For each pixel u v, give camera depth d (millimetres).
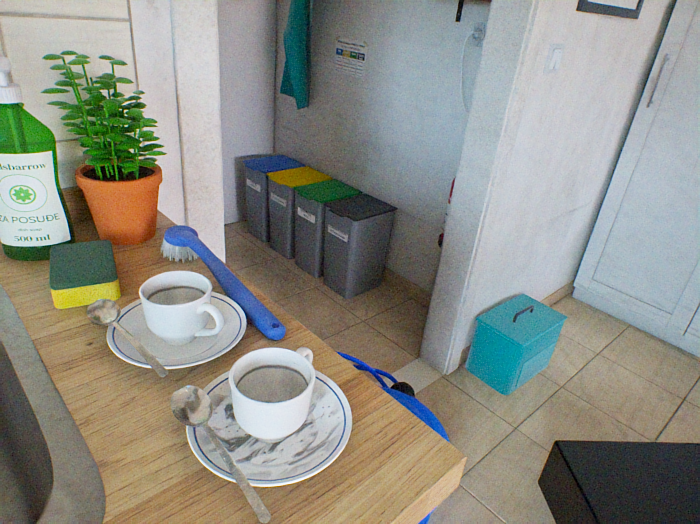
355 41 2173
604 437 1658
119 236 650
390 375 1695
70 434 383
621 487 1263
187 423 378
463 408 1713
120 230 645
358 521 345
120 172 657
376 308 2213
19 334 479
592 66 1644
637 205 2109
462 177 1563
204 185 823
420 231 2184
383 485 372
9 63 516
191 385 444
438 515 1344
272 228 2552
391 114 2131
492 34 1366
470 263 1632
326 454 373
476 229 1576
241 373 393
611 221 2197
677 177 1973
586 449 1364
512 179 1589
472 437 1601
